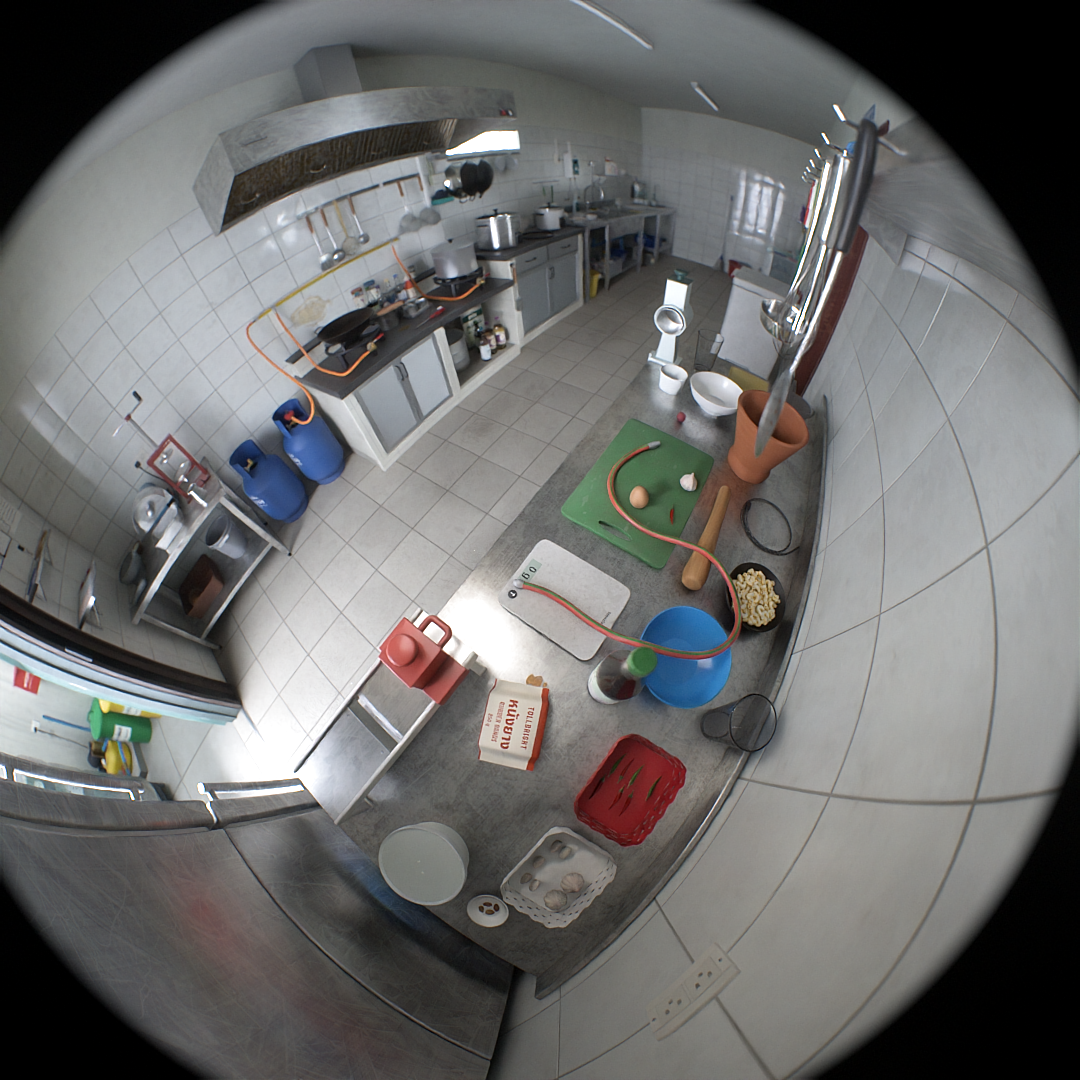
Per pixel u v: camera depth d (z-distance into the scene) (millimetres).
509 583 677
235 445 1616
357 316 1590
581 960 293
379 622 1611
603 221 2214
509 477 1907
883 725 182
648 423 853
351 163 939
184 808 271
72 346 434
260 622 1699
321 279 1447
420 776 543
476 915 391
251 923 184
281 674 1538
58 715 722
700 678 537
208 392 1295
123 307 591
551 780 517
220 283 980
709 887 263
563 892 400
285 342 1532
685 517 699
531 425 2080
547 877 428
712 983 110
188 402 1216
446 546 1756
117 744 1155
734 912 189
